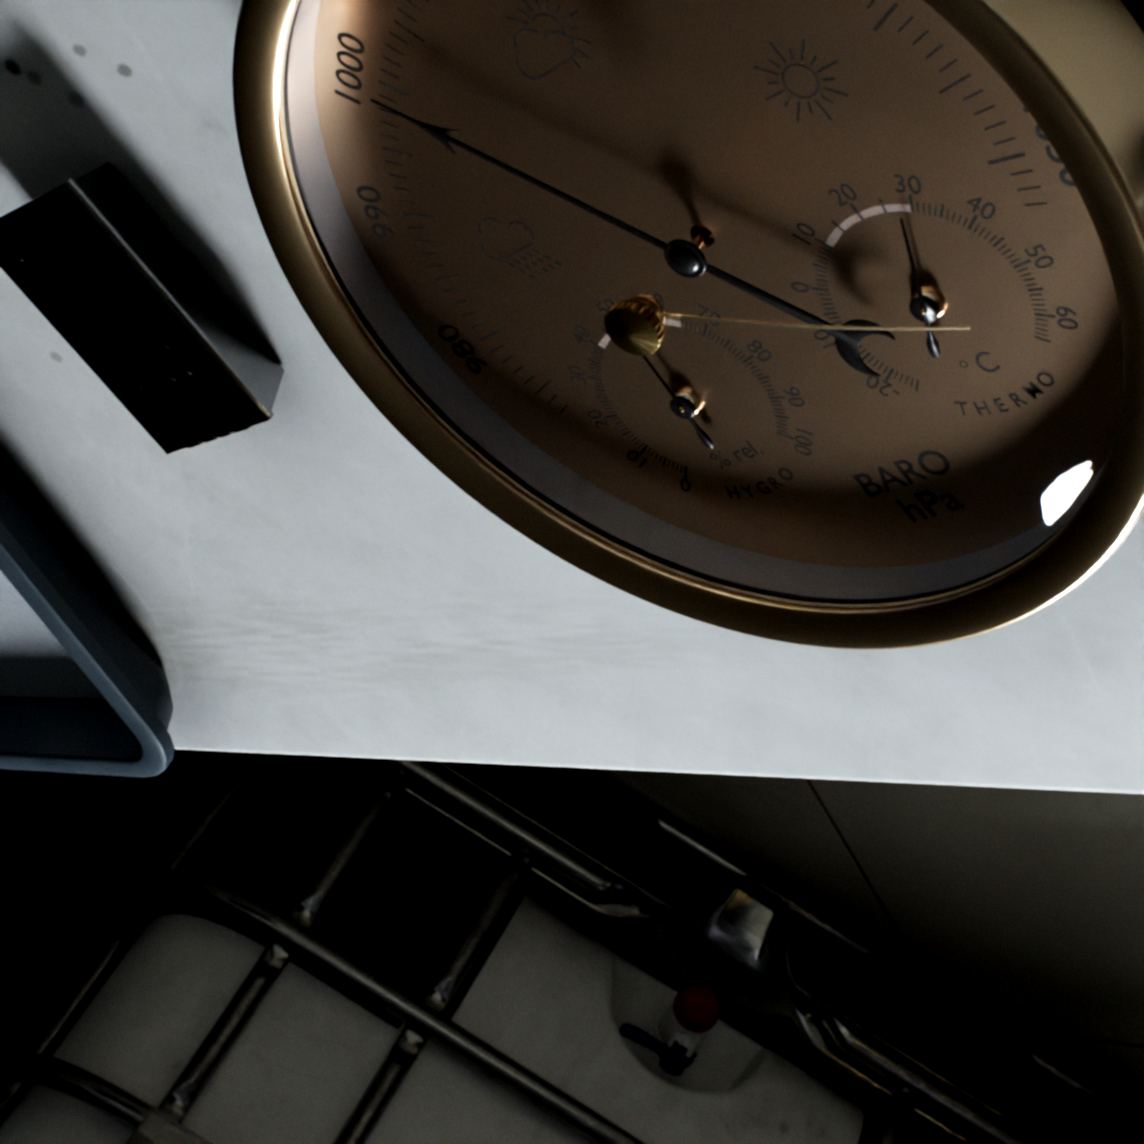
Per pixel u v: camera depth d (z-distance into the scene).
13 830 2.960
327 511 0.394
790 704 0.369
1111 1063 2.080
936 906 2.030
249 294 0.358
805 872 2.093
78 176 0.357
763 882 2.124
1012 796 1.854
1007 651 0.333
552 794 2.213
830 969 2.201
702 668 0.374
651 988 2.144
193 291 0.356
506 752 0.424
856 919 2.111
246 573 0.422
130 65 0.332
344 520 0.393
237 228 0.348
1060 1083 2.110
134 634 0.458
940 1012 2.160
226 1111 1.885
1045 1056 2.114
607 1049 2.012
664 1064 2.057
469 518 0.374
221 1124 1.878
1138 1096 2.099
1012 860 1.920
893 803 1.944
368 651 0.422
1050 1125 2.217
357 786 2.188
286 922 1.954
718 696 0.377
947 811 1.914
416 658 0.415
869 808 1.967
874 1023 2.237
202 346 0.354
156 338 0.359
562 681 0.397
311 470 0.387
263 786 2.231
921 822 1.944
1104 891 1.889
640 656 0.380
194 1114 1.876
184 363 0.360
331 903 2.005
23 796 2.859
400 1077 1.923
